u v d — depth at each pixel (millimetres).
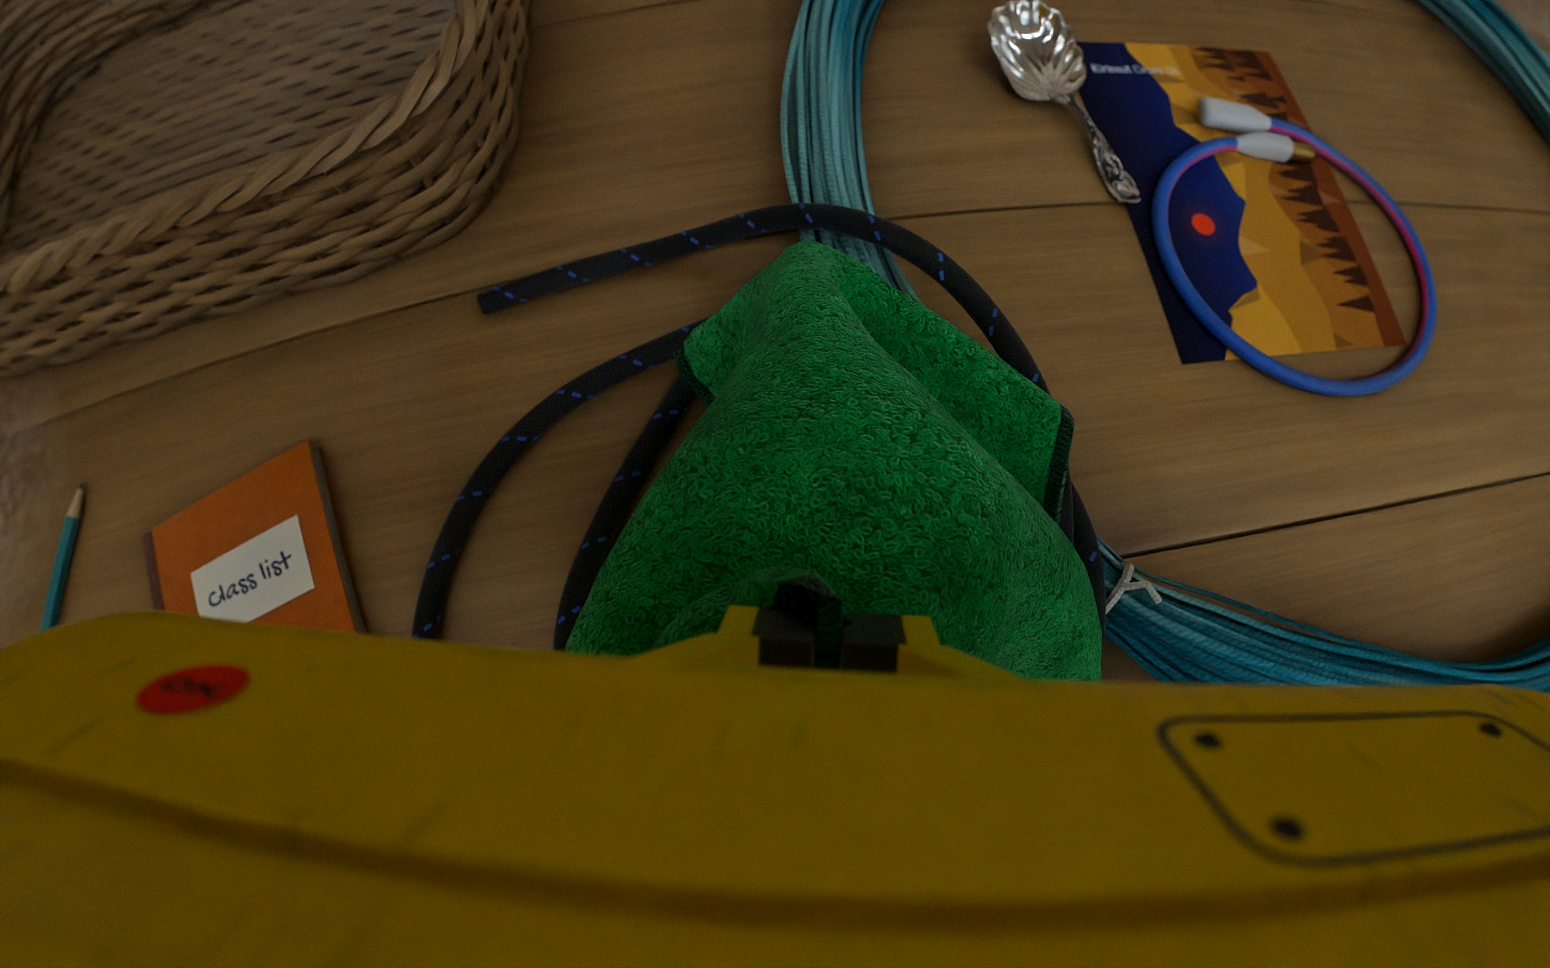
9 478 245
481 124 240
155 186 270
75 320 226
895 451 160
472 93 227
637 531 157
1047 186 294
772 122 294
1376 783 57
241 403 258
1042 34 301
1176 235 293
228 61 287
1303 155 299
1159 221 287
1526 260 311
